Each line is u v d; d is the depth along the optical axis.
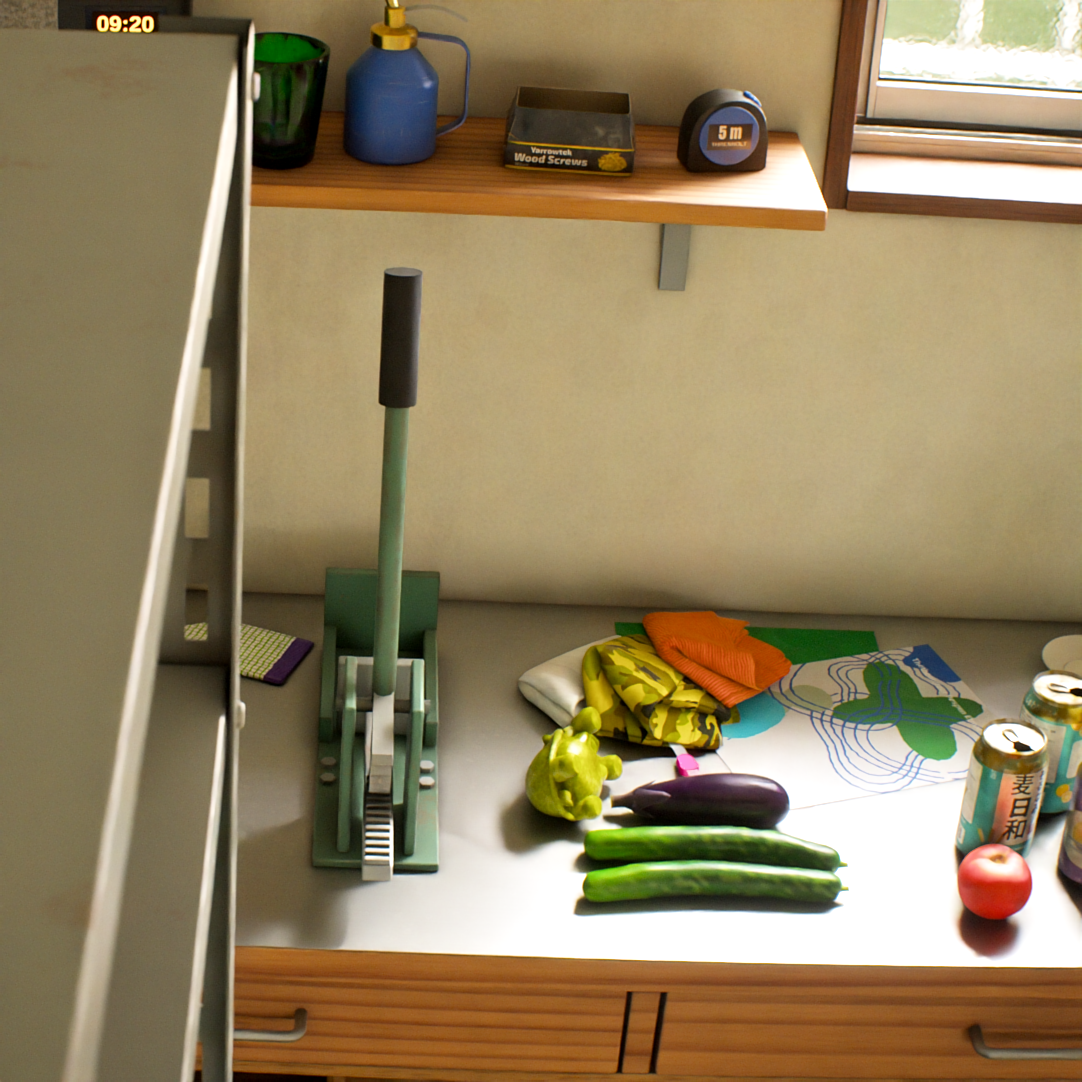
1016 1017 2.157
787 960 2.094
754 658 2.472
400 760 2.323
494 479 2.525
